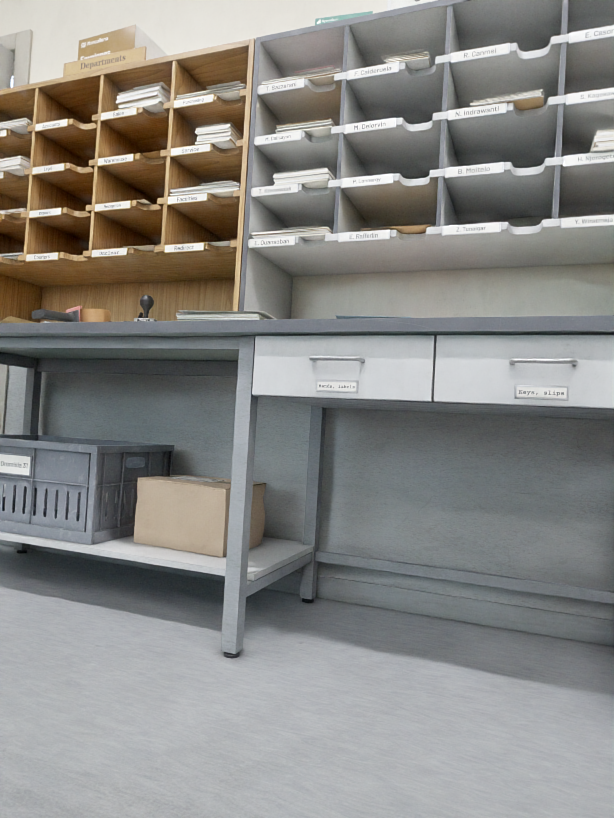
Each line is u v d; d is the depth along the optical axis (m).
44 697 1.135
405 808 0.862
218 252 1.749
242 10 2.124
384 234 1.521
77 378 2.318
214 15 2.166
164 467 2.008
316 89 1.654
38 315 1.593
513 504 1.722
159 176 1.938
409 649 1.499
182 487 1.679
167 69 1.837
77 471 1.709
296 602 1.846
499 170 1.426
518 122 1.481
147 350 1.832
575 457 1.669
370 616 1.749
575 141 1.558
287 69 1.801
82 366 2.213
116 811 0.819
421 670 1.370
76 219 1.969
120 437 2.232
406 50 1.679
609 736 1.111
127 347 1.529
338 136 1.605
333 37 1.642
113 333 1.502
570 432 1.676
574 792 0.926
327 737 1.048
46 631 1.478
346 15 1.700
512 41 1.615
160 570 2.128
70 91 1.994
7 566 2.074
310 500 1.856
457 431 1.788
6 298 2.214
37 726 1.029
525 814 0.864
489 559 1.739
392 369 1.248
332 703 1.179
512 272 1.729
